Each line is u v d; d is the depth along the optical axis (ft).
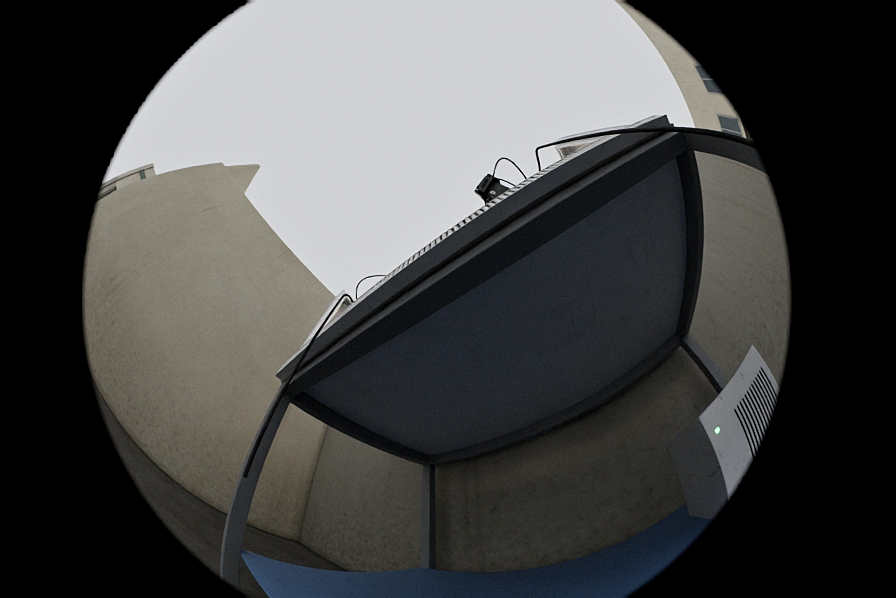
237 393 4.029
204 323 3.916
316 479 4.233
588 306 1.381
